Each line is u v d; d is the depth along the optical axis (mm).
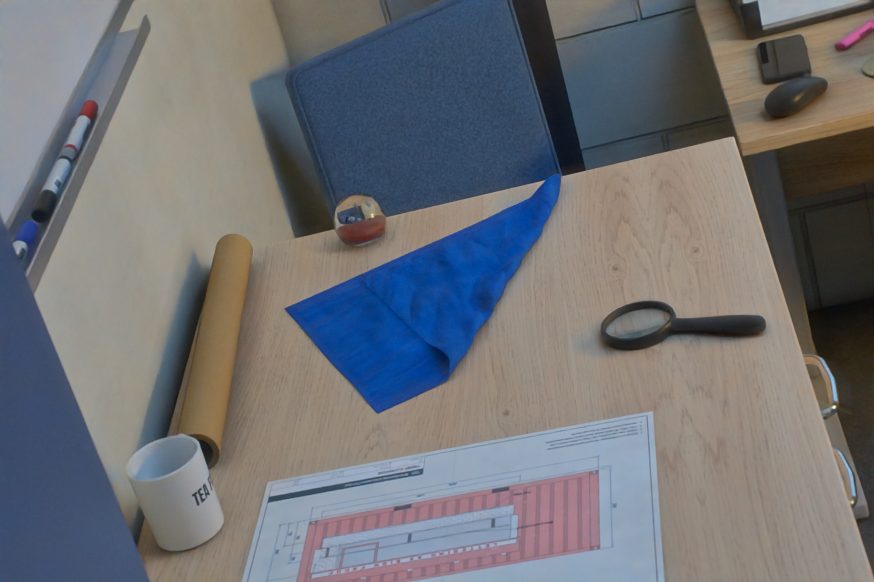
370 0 3398
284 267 2439
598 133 3514
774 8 3073
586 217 2335
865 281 3653
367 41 3041
